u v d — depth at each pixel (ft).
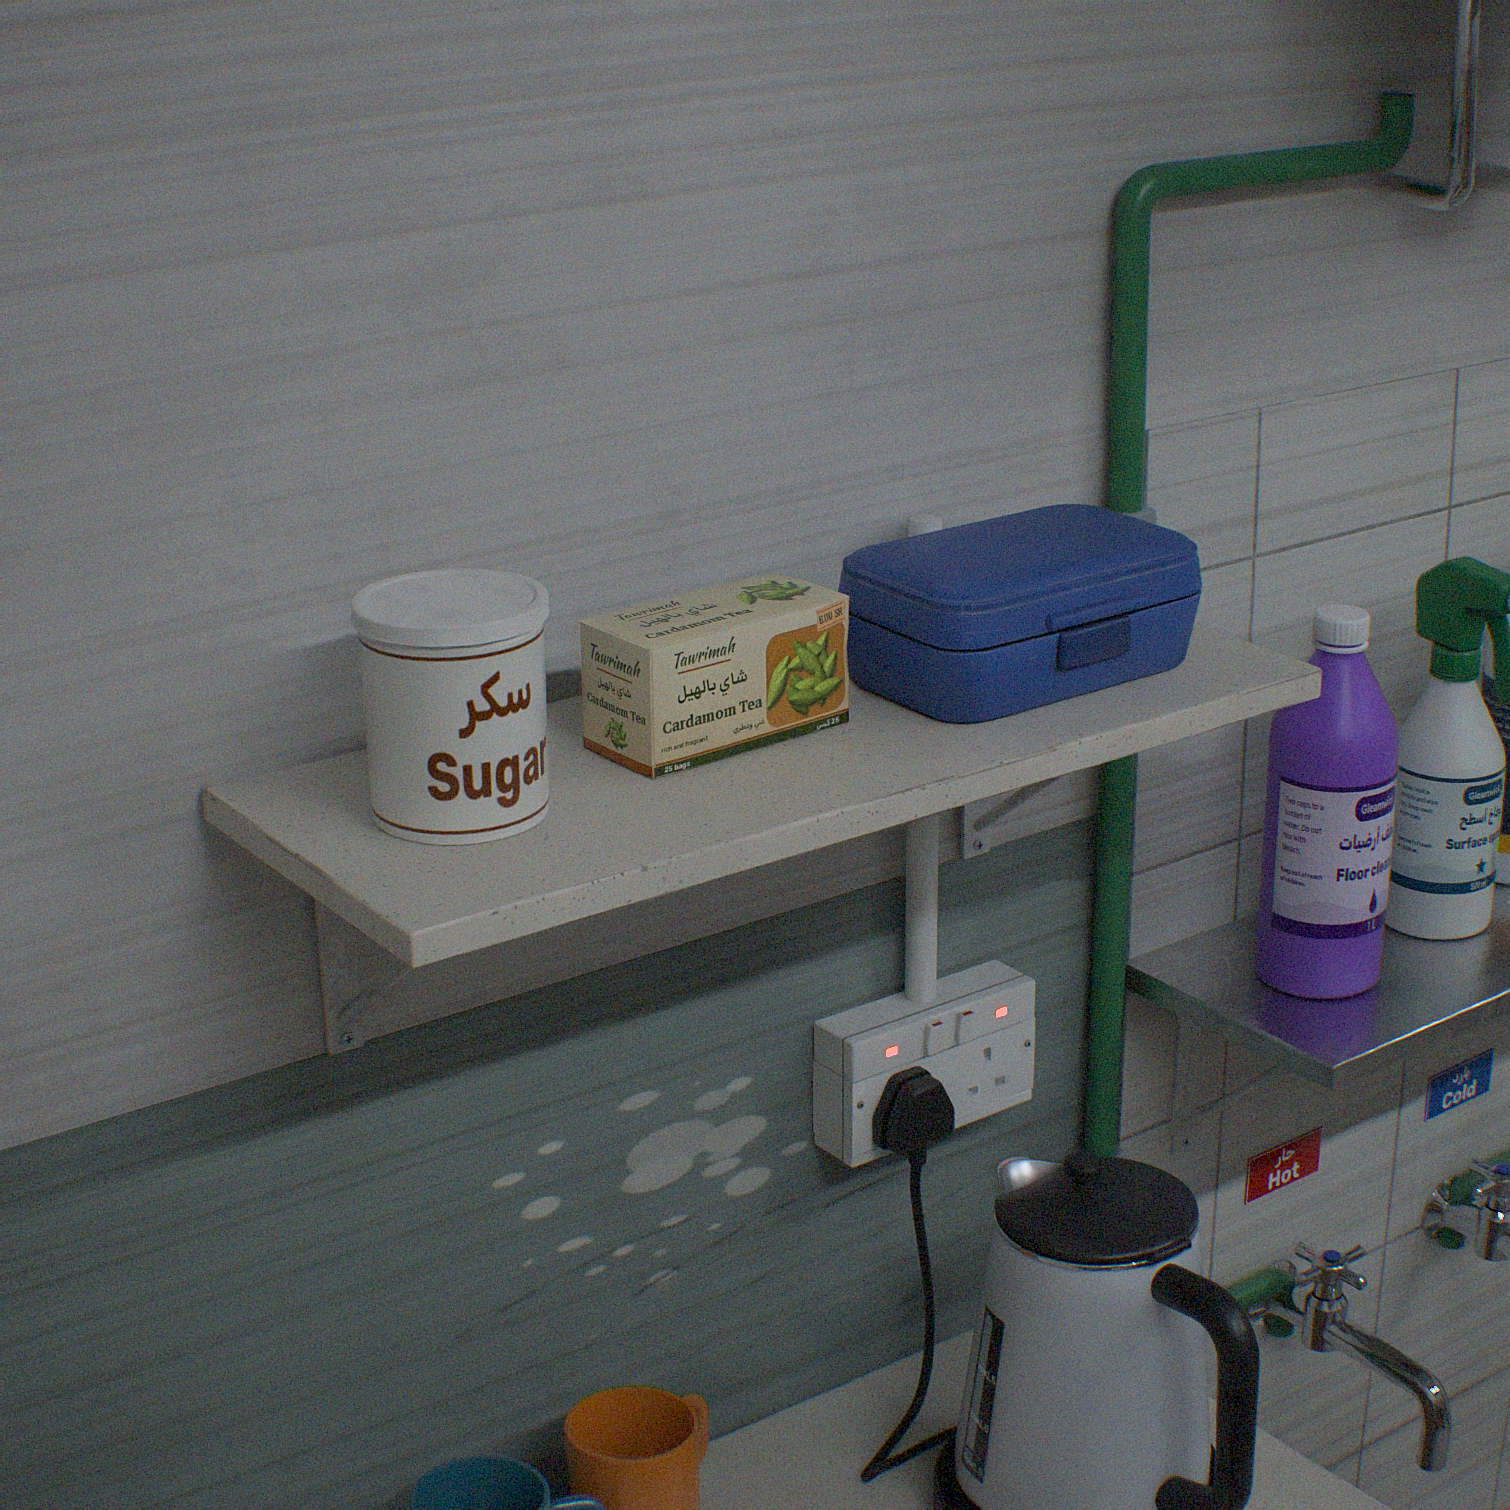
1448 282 6.024
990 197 5.163
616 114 4.623
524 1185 5.158
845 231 4.983
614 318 4.739
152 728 4.427
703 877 4.241
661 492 4.903
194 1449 4.868
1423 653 6.305
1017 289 5.267
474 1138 5.056
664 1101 5.307
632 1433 5.311
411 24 4.343
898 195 5.031
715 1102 5.387
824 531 5.151
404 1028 4.895
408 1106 4.945
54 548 4.233
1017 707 4.755
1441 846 5.933
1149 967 5.928
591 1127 5.216
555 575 4.818
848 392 5.092
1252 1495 5.383
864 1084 5.425
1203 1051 6.225
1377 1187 6.807
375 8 4.296
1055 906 5.807
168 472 4.316
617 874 4.145
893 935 5.547
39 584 4.235
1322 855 5.633
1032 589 4.695
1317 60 5.586
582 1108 5.190
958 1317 6.001
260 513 4.437
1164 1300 4.960
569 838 4.275
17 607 4.223
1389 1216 6.878
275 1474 4.995
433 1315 5.115
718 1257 5.512
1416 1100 6.799
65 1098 4.515
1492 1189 6.776
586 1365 5.382
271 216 4.296
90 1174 4.581
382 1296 5.030
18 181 4.023
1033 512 5.075
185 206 4.201
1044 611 4.711
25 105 3.993
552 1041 5.101
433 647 4.131
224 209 4.243
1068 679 4.805
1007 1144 5.931
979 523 5.010
